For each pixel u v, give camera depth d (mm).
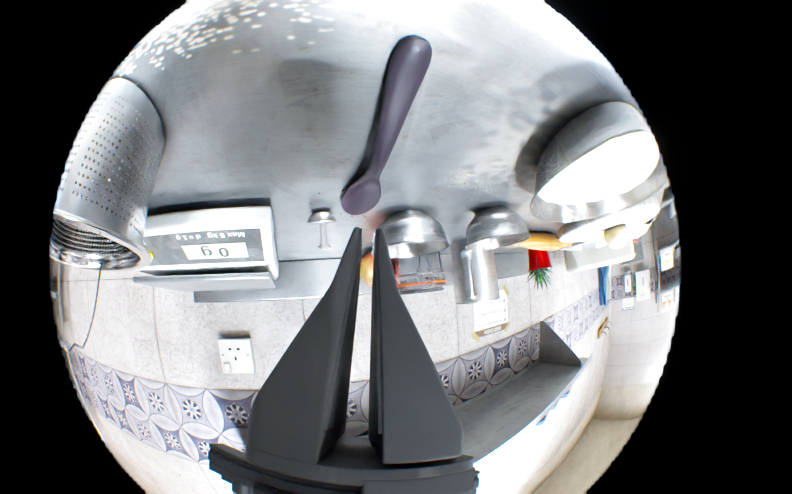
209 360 429
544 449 750
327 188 190
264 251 217
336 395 54
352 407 514
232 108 79
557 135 94
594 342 1084
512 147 127
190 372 403
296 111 95
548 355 683
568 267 784
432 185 198
